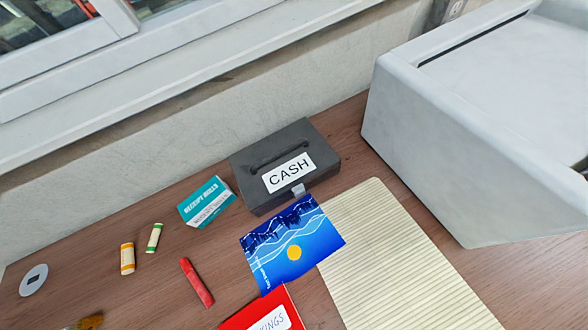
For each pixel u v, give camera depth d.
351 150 0.521
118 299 0.438
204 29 0.401
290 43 0.377
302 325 0.345
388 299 0.349
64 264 0.506
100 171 0.445
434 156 0.321
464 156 0.271
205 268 0.437
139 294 0.435
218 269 0.431
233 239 0.458
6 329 0.450
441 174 0.326
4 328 0.452
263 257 0.426
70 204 0.478
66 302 0.456
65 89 0.379
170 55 0.395
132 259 0.466
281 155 0.454
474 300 0.328
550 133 0.249
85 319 0.396
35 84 0.355
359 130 0.548
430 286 0.347
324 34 0.425
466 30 0.331
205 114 0.449
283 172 0.452
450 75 0.327
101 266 0.485
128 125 0.393
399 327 0.328
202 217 0.460
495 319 0.312
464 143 0.262
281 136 0.508
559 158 0.232
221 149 0.556
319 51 0.451
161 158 0.490
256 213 0.444
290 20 0.376
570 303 0.309
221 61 0.348
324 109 0.616
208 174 0.568
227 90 0.427
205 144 0.517
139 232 0.513
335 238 0.415
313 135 0.491
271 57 0.413
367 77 0.589
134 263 0.467
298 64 0.454
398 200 0.435
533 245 0.353
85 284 0.469
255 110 0.502
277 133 0.516
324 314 0.358
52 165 0.389
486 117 0.243
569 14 0.330
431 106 0.282
